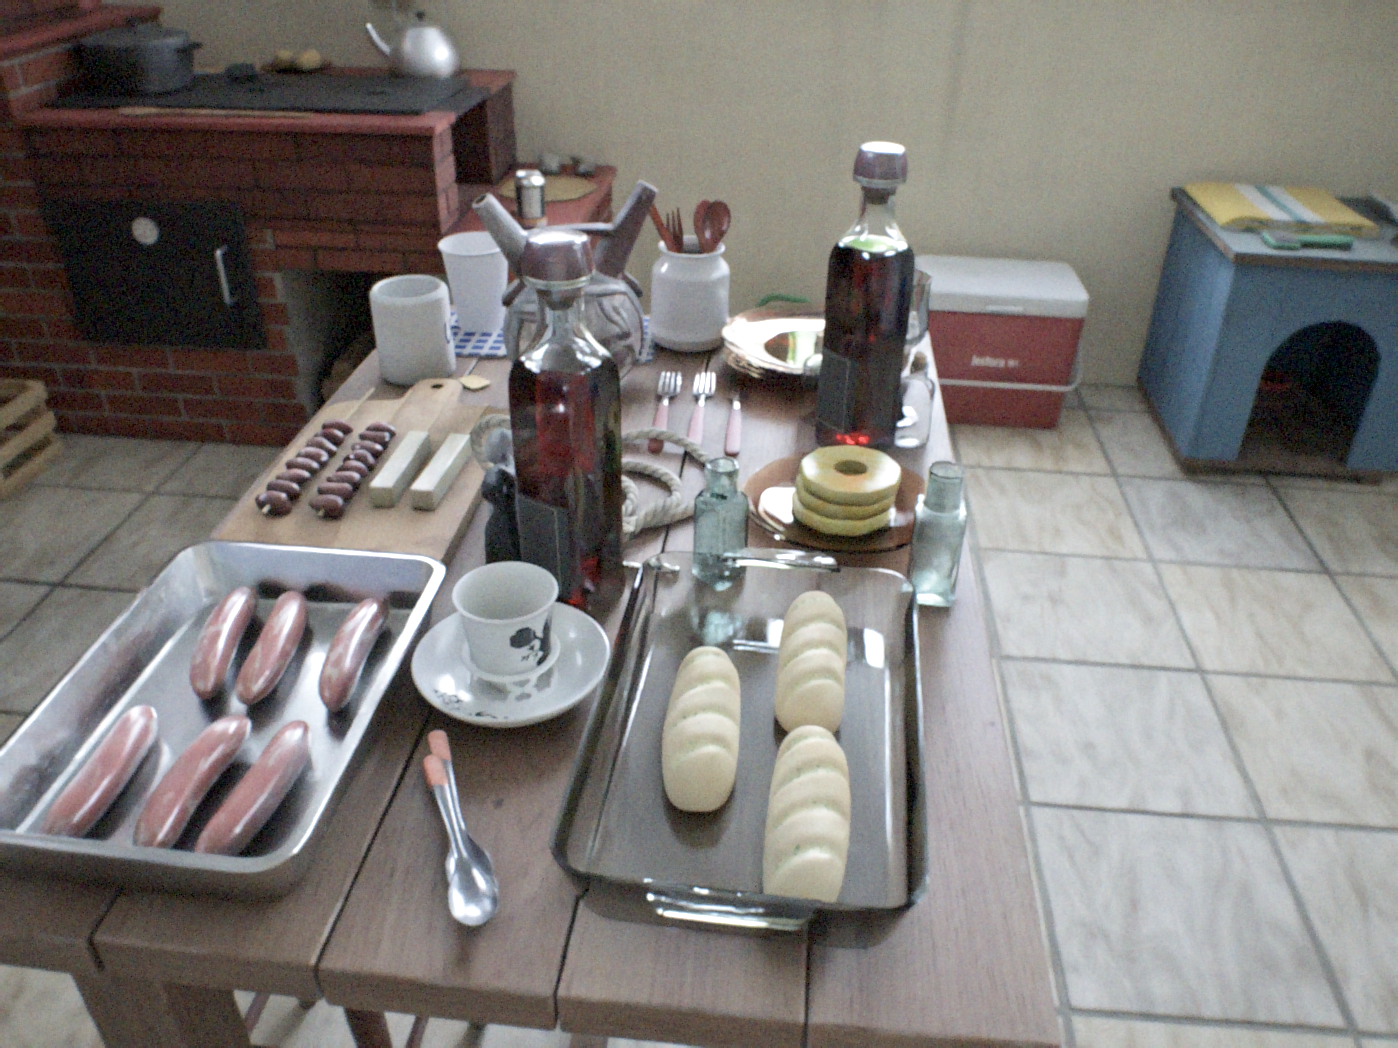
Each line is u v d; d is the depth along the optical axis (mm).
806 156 2917
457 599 780
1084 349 3113
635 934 644
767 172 2950
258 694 793
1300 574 2341
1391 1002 1454
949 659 868
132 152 2399
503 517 912
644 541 1008
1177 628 2172
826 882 635
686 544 1004
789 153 2917
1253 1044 1403
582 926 648
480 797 736
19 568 2294
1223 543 2443
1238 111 2739
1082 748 1878
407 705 813
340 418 1174
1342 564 2376
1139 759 1856
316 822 651
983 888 676
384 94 2531
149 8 2823
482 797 736
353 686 800
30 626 2125
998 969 626
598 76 2864
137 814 713
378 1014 1092
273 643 821
